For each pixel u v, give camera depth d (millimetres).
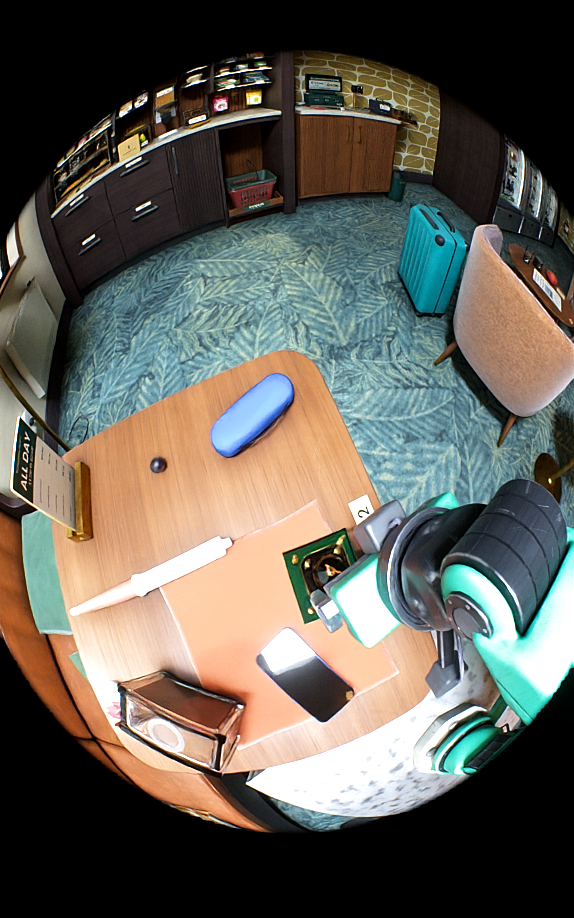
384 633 180
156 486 487
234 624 406
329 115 1358
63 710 354
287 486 487
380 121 1434
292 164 1683
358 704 353
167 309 1668
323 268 1771
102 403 1429
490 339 989
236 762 303
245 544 453
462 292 1079
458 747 243
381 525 208
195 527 462
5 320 775
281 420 530
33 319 1048
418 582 135
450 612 103
